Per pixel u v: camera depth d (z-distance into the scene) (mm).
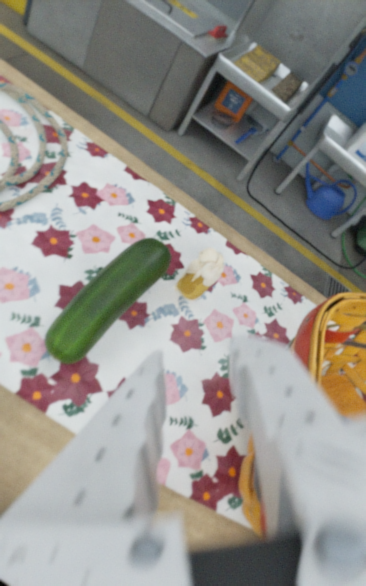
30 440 238
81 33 1700
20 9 1833
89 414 270
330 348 384
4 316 276
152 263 322
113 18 1599
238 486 298
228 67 1630
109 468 58
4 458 223
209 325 380
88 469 57
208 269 333
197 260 361
